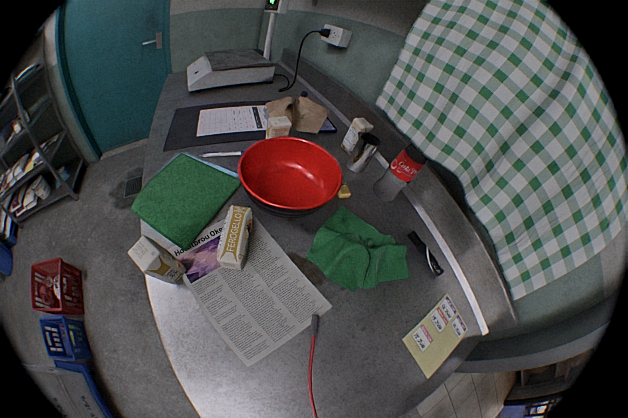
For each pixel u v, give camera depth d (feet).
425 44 0.504
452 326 0.986
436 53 0.473
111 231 3.257
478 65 0.368
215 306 0.865
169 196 1.129
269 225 1.187
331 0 1.424
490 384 2.354
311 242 1.180
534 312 0.613
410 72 0.636
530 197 0.384
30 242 1.876
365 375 0.778
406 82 0.675
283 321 0.896
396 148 1.569
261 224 1.180
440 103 0.589
